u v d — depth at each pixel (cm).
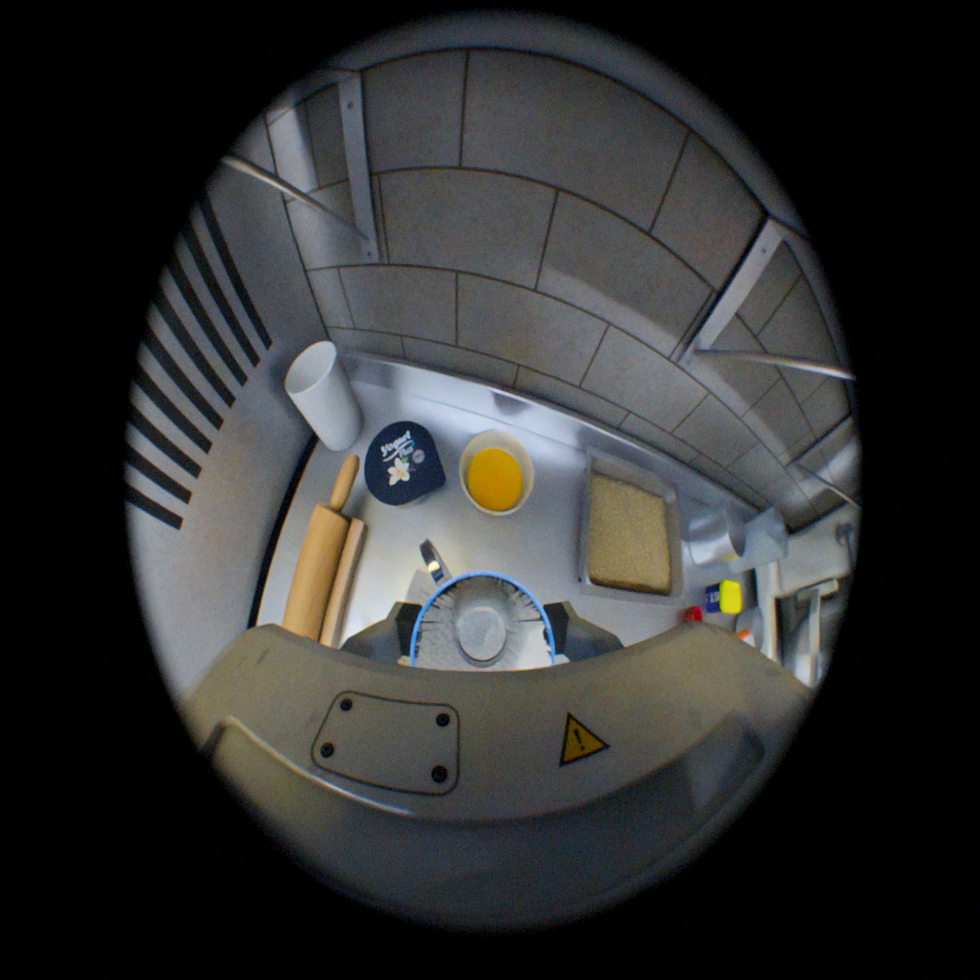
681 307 17.1
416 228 18.5
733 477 32.2
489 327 27.6
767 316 11.1
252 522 22.0
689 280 14.6
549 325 25.3
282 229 14.7
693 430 28.9
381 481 26.3
